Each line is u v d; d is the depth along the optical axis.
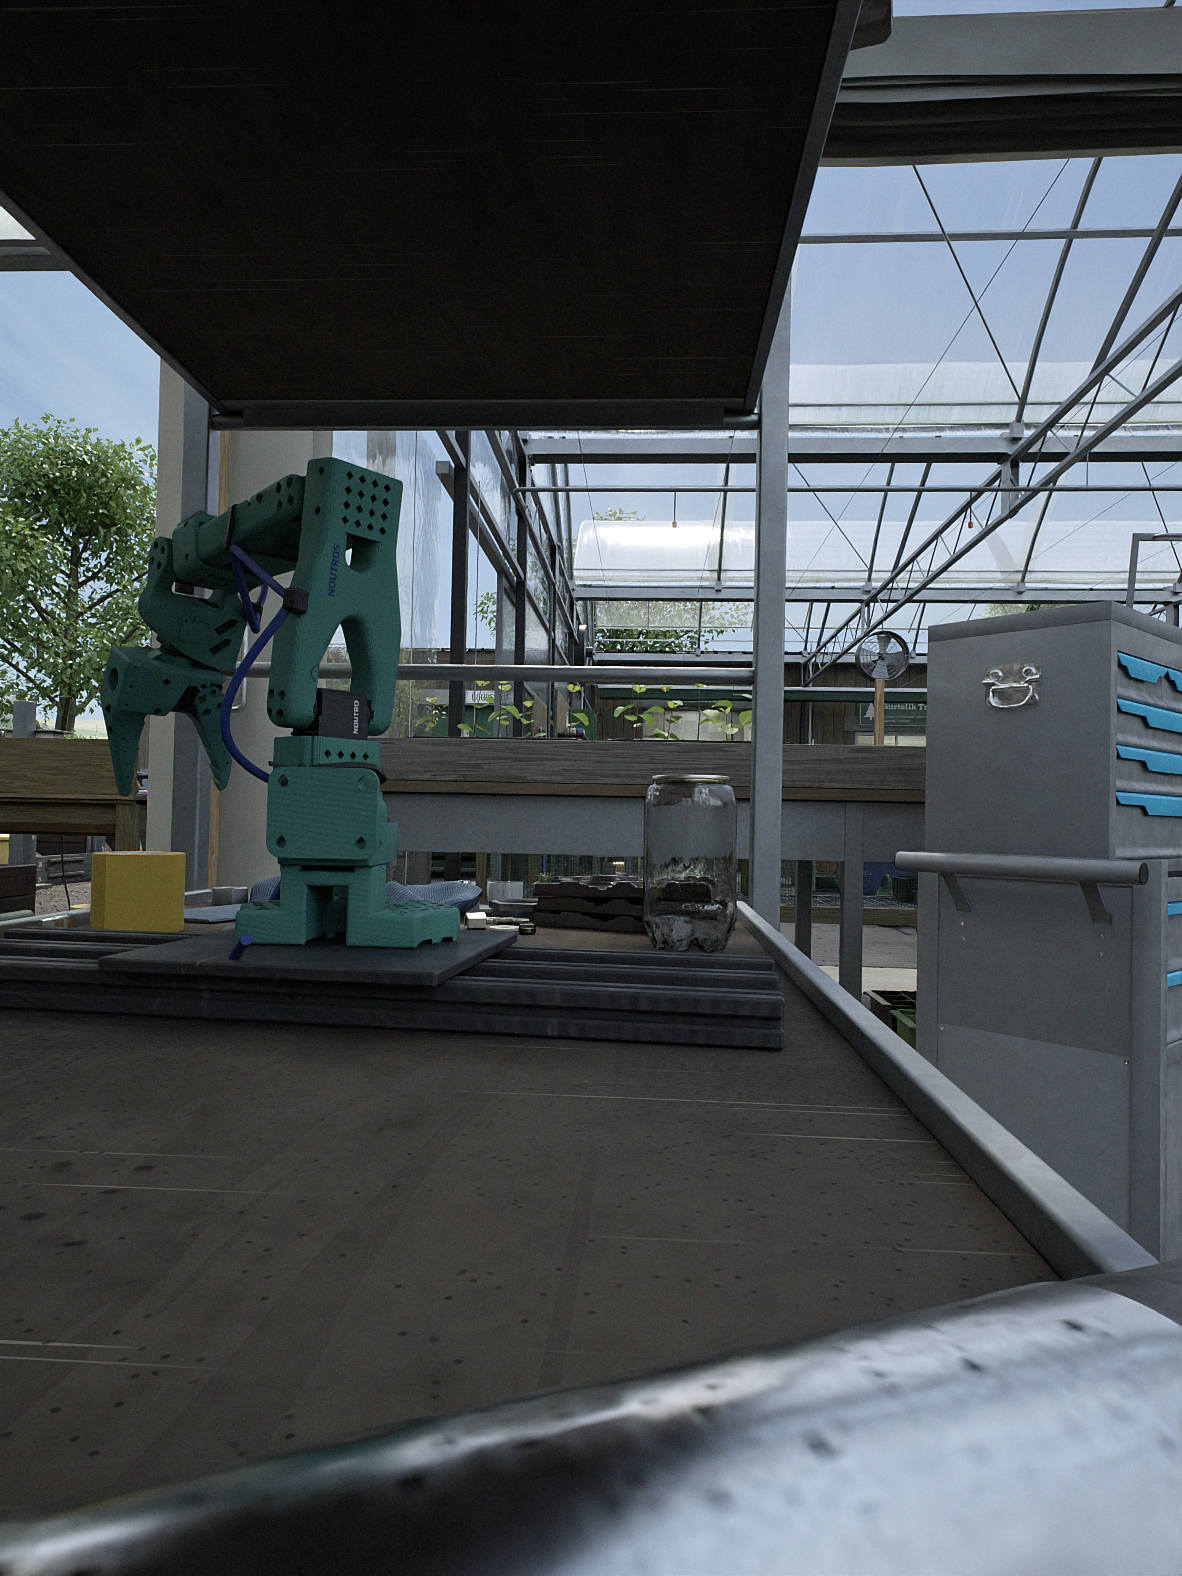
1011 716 1.399
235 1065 0.349
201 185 0.642
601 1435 0.055
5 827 4.081
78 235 0.702
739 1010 0.388
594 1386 0.062
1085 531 11.926
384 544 0.544
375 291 0.766
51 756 3.946
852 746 2.030
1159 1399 0.062
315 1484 0.051
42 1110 0.294
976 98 2.336
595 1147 0.270
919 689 13.560
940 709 1.479
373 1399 0.153
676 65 0.532
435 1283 0.190
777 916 0.947
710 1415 0.057
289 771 0.457
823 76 0.535
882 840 2.054
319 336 0.840
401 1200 0.231
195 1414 0.148
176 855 0.718
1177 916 1.319
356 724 0.544
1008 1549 0.052
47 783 3.944
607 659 14.203
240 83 0.552
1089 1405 0.061
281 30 0.514
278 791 0.457
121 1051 0.366
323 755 0.524
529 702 2.243
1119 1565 0.052
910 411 8.501
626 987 0.408
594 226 0.676
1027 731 1.382
